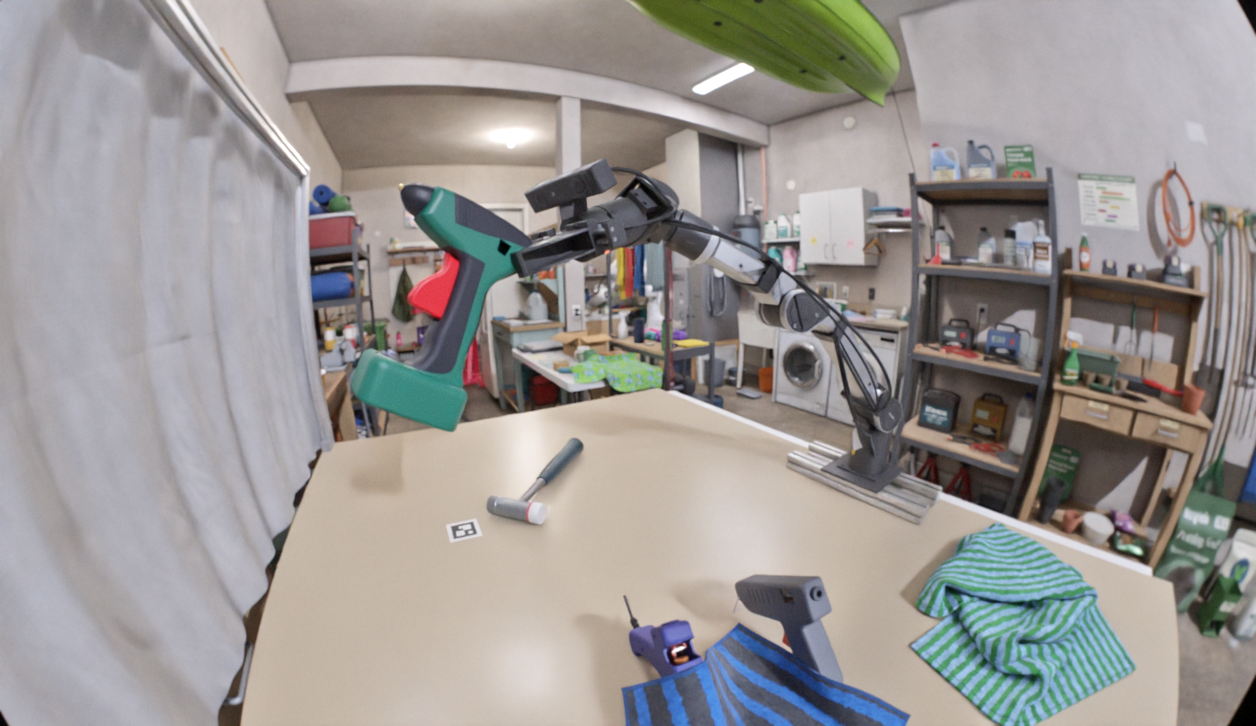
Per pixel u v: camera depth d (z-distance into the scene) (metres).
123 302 0.176
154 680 0.089
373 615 0.375
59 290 0.087
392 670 0.300
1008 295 1.463
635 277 2.535
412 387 0.289
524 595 0.450
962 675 0.221
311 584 0.400
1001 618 0.254
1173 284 0.495
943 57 1.400
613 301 6.455
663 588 0.463
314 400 0.833
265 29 1.161
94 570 0.082
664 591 0.457
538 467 0.819
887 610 0.356
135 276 0.199
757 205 4.396
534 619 0.409
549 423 1.077
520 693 0.300
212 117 0.295
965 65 1.302
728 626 0.387
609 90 3.004
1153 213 0.578
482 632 0.380
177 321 0.279
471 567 0.497
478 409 3.850
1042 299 1.280
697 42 1.226
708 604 0.427
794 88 2.947
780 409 3.589
